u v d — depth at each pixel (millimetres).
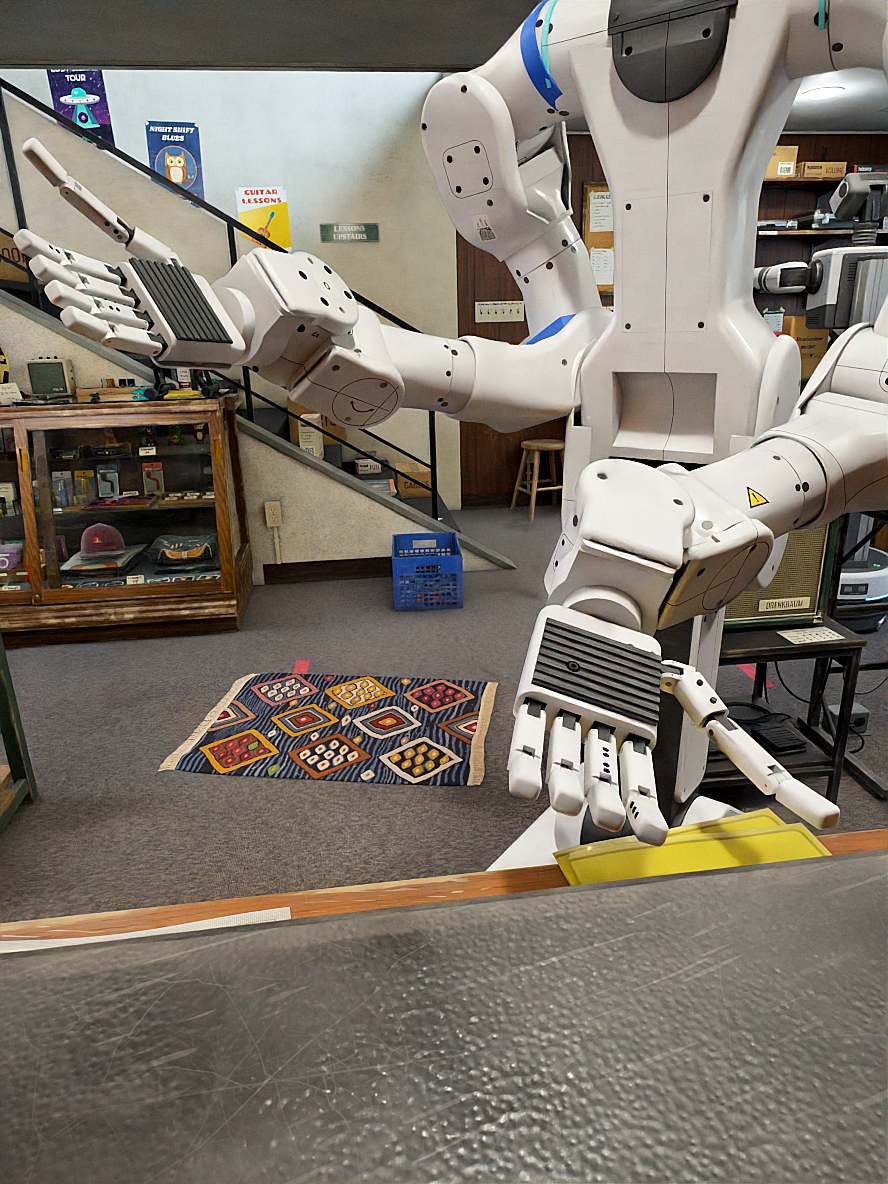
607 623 484
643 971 199
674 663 479
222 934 215
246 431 3513
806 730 2302
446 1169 154
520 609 3357
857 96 3900
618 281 772
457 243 4603
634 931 212
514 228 846
